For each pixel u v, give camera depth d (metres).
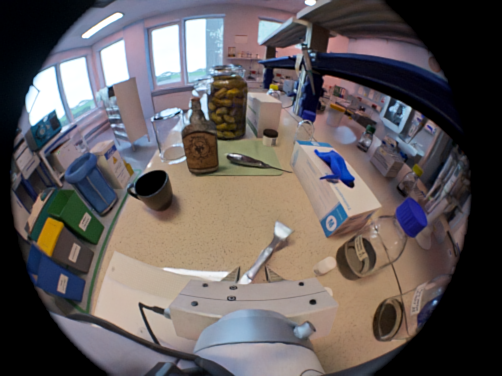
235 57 2.436
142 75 2.547
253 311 0.072
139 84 2.698
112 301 0.137
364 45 1.571
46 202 0.535
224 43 2.347
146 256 0.218
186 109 3.482
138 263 0.204
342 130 0.774
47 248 0.338
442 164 1.408
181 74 2.907
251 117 0.592
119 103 1.493
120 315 0.124
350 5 0.143
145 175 0.273
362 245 0.160
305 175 0.351
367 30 0.254
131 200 0.309
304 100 0.730
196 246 0.247
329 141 0.609
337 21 0.299
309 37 0.491
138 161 1.913
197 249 0.243
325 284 0.194
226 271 0.218
